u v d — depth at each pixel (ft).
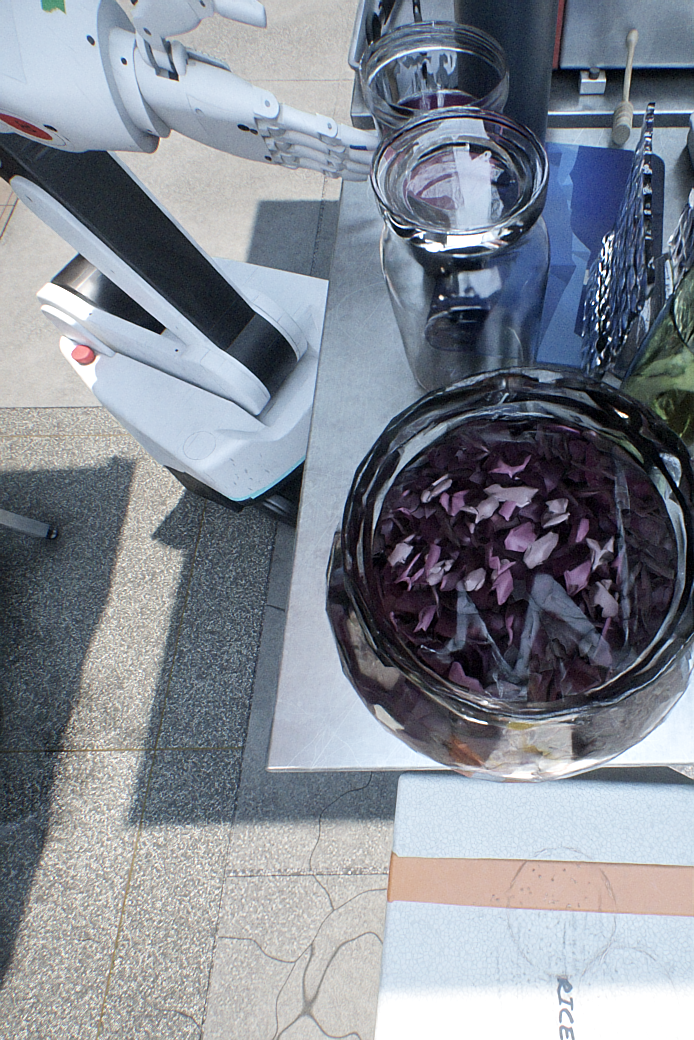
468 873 1.298
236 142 1.097
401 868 1.302
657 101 1.470
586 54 1.414
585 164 1.360
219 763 3.173
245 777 3.145
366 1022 2.728
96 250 1.944
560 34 1.370
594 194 1.319
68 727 3.246
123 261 1.999
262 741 3.218
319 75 5.618
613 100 1.471
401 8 1.616
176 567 3.621
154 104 0.994
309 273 4.598
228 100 0.973
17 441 3.981
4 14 0.867
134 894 2.930
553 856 1.315
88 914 2.896
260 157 1.161
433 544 0.376
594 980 1.228
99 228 1.888
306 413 2.860
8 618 3.491
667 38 1.381
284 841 3.025
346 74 5.625
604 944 1.253
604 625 0.356
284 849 3.010
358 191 1.337
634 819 1.344
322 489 1.032
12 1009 2.745
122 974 2.799
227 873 2.975
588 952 1.247
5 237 4.749
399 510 0.385
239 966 2.812
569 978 1.229
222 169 5.081
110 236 1.924
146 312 2.850
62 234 1.948
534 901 1.278
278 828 3.048
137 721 3.259
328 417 1.093
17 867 2.976
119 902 2.916
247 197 4.941
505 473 0.398
